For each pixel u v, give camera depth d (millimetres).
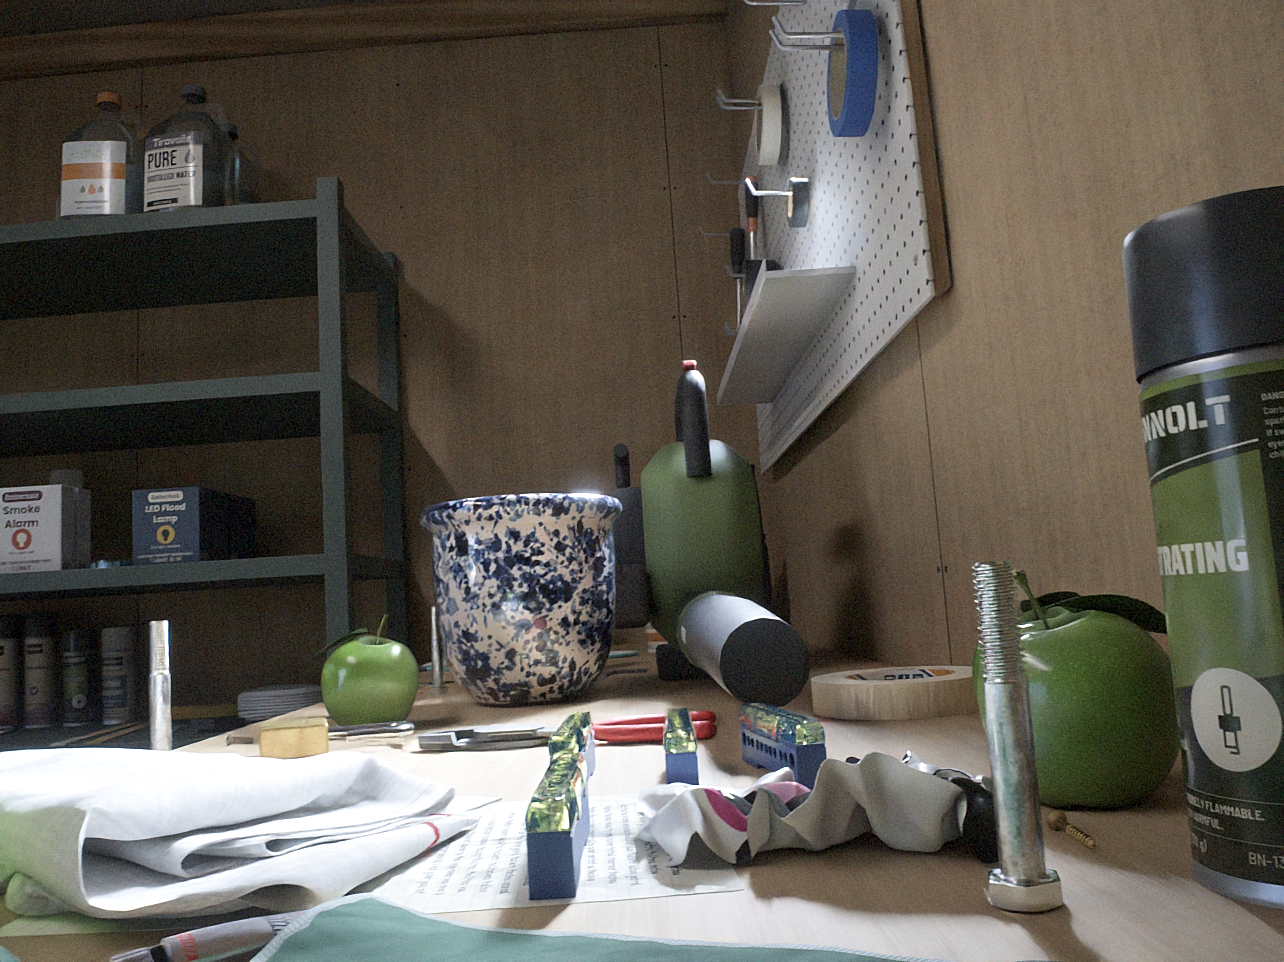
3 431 1876
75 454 2167
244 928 257
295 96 2265
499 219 2220
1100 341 564
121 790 323
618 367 2174
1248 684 260
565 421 2161
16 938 294
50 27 2368
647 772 527
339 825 392
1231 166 427
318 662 2103
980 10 709
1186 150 461
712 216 2215
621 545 1113
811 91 1219
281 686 1988
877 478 1127
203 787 358
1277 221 264
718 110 2246
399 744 698
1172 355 280
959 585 854
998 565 281
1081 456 599
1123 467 547
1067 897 276
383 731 676
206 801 354
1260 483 260
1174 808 365
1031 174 643
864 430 1176
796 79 1314
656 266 2202
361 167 2241
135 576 1687
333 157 2245
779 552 1990
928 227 817
